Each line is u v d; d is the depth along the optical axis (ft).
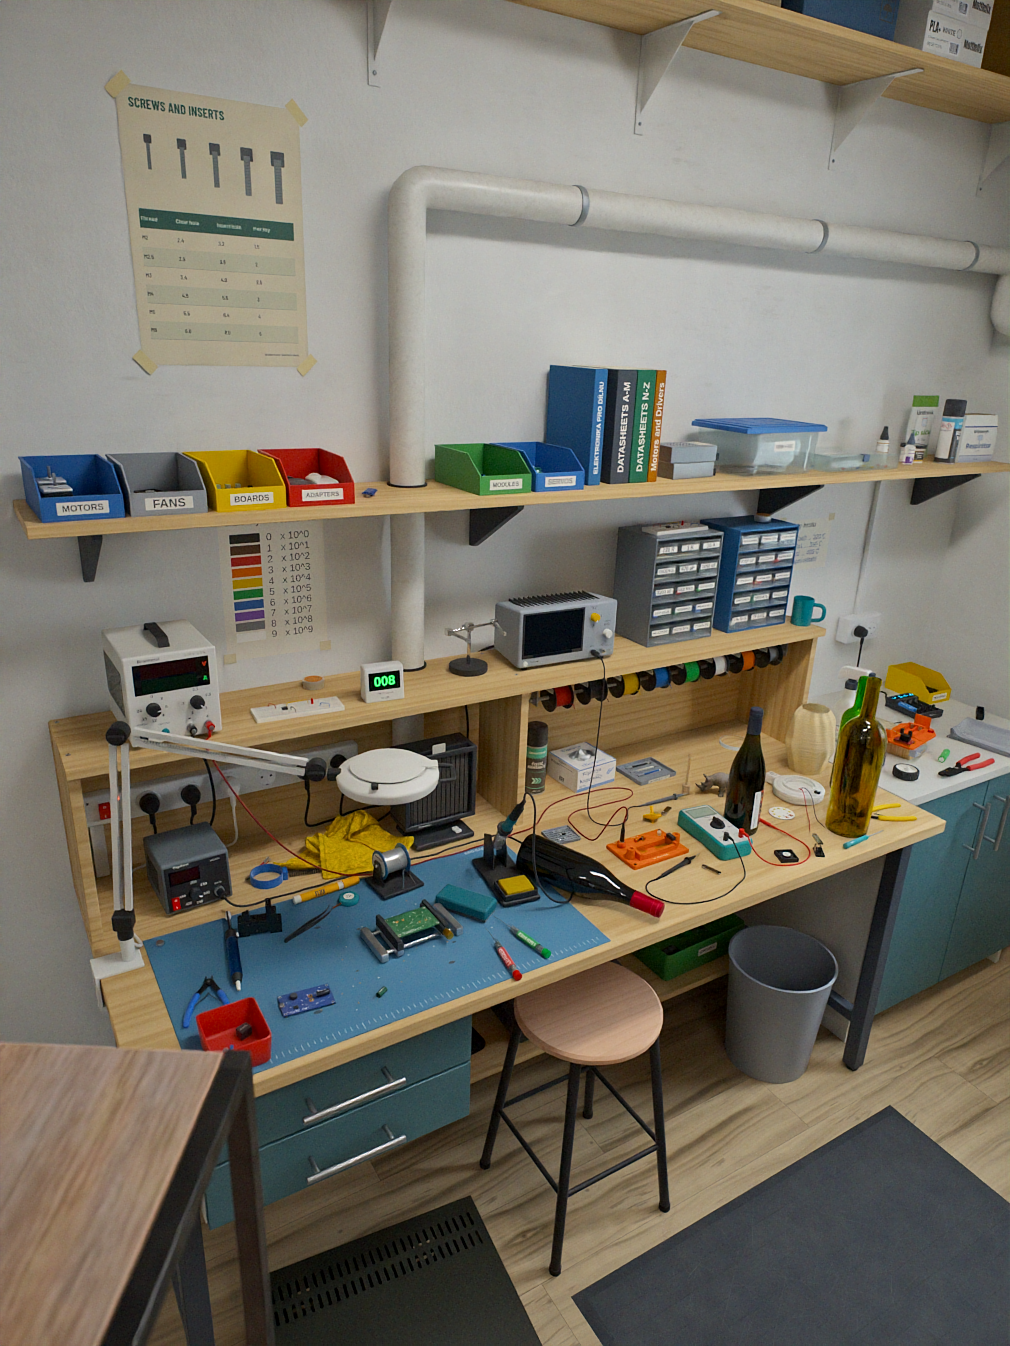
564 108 5.960
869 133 7.364
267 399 5.578
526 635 6.353
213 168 5.022
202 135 4.943
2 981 5.901
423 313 5.624
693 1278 6.162
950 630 9.911
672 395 7.188
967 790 7.856
